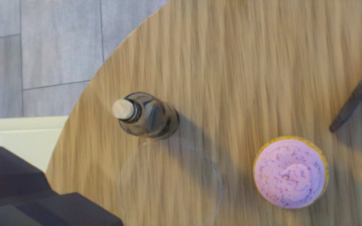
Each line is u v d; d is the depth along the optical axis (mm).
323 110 367
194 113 400
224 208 382
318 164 325
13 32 1383
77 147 432
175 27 415
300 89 374
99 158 424
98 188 421
